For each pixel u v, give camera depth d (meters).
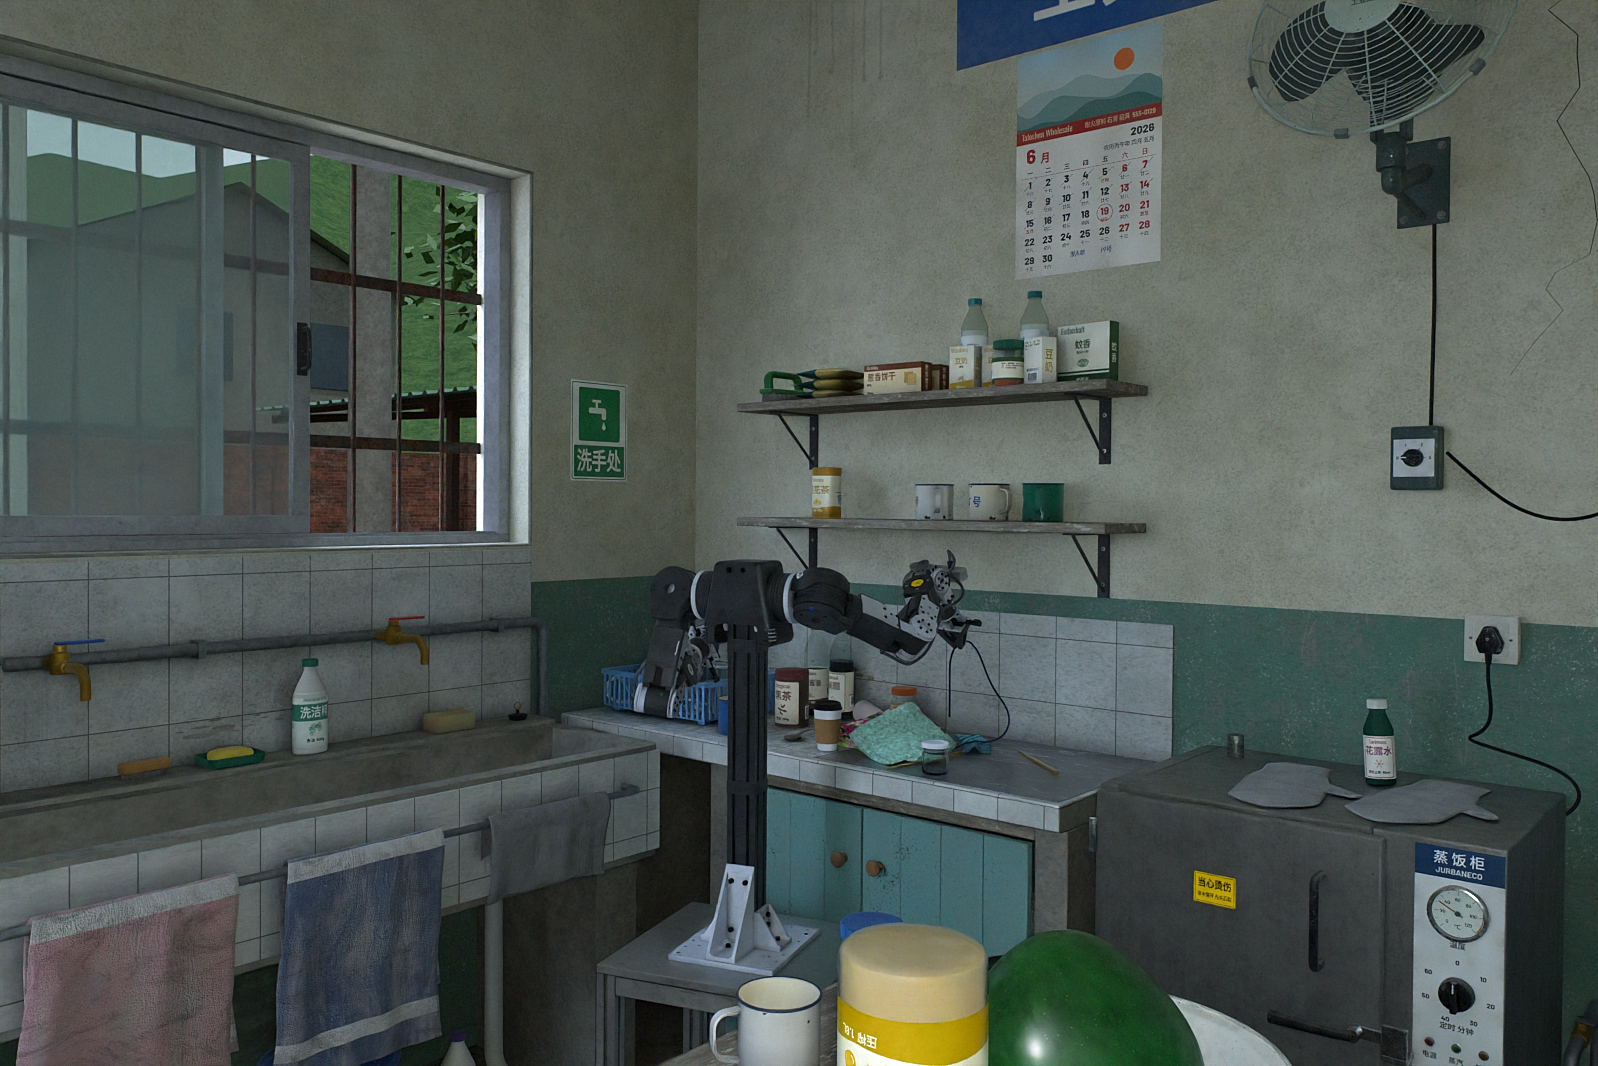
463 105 2.978
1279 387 2.485
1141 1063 1.029
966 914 2.409
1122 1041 1.034
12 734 2.258
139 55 2.415
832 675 3.134
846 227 3.219
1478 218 2.247
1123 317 2.707
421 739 2.791
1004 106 2.903
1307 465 2.449
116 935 1.865
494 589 3.058
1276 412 2.489
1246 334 2.528
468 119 2.989
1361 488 2.383
